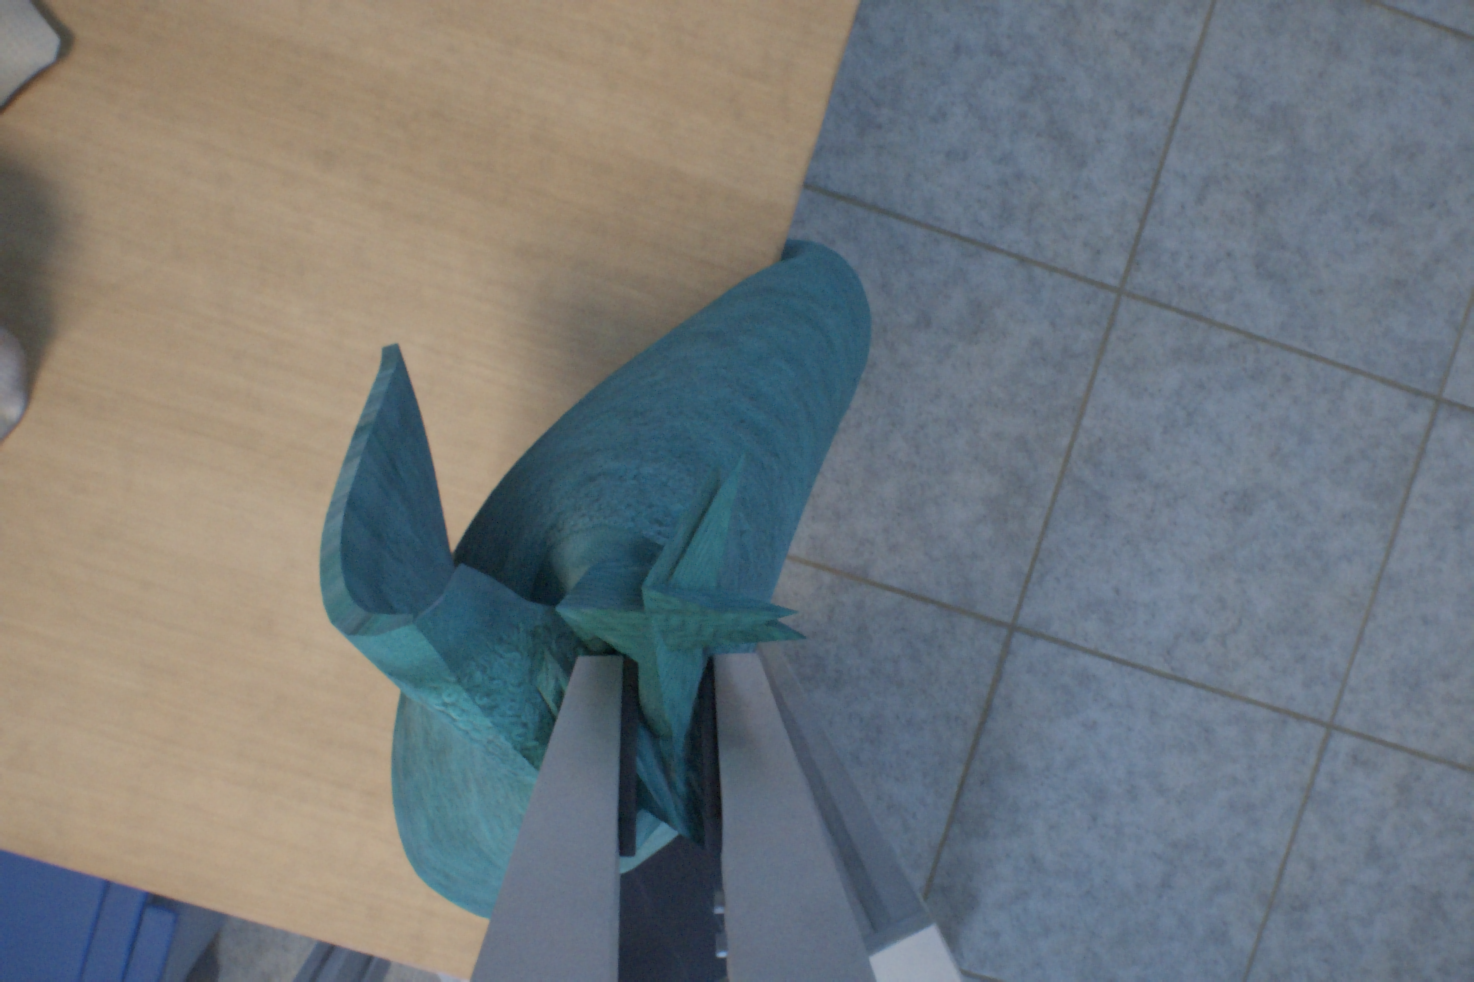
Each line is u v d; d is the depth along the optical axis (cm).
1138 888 142.0
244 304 45.0
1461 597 142.3
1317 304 139.3
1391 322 139.9
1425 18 138.3
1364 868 143.5
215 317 44.9
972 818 140.4
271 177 44.8
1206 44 136.9
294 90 44.6
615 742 18.0
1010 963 141.6
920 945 57.5
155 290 44.8
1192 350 138.8
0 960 89.3
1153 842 141.8
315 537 45.6
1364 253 139.3
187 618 45.5
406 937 46.6
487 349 45.6
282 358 45.2
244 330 45.0
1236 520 140.2
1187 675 140.9
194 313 44.9
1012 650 139.5
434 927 46.7
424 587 23.3
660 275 45.8
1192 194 137.8
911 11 134.8
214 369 45.0
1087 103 136.5
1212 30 136.8
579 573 20.4
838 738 139.0
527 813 16.7
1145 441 139.1
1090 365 138.2
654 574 18.4
